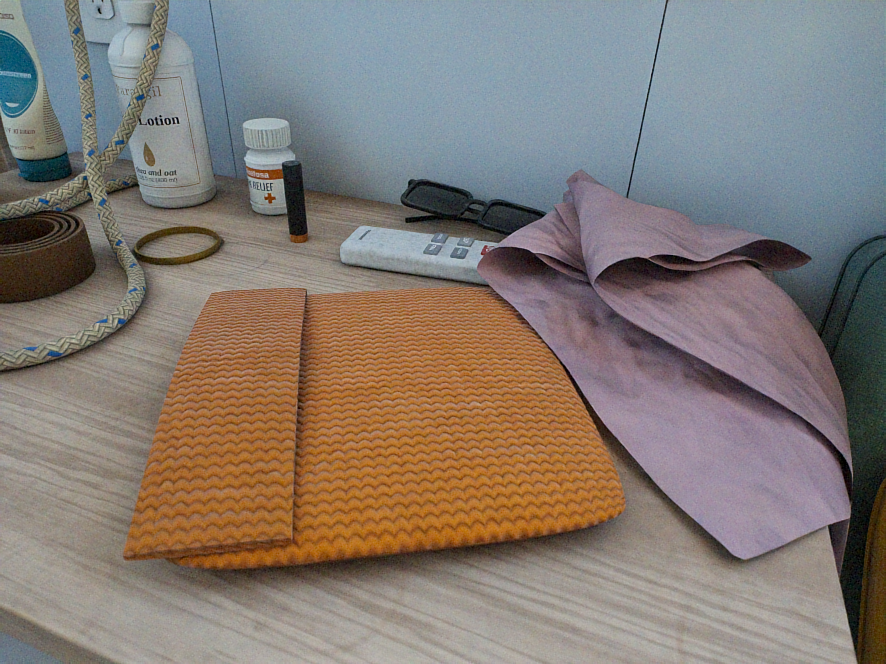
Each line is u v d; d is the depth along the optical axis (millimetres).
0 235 434
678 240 395
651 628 223
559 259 399
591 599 232
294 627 220
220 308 357
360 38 525
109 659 209
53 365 351
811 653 217
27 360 344
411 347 329
